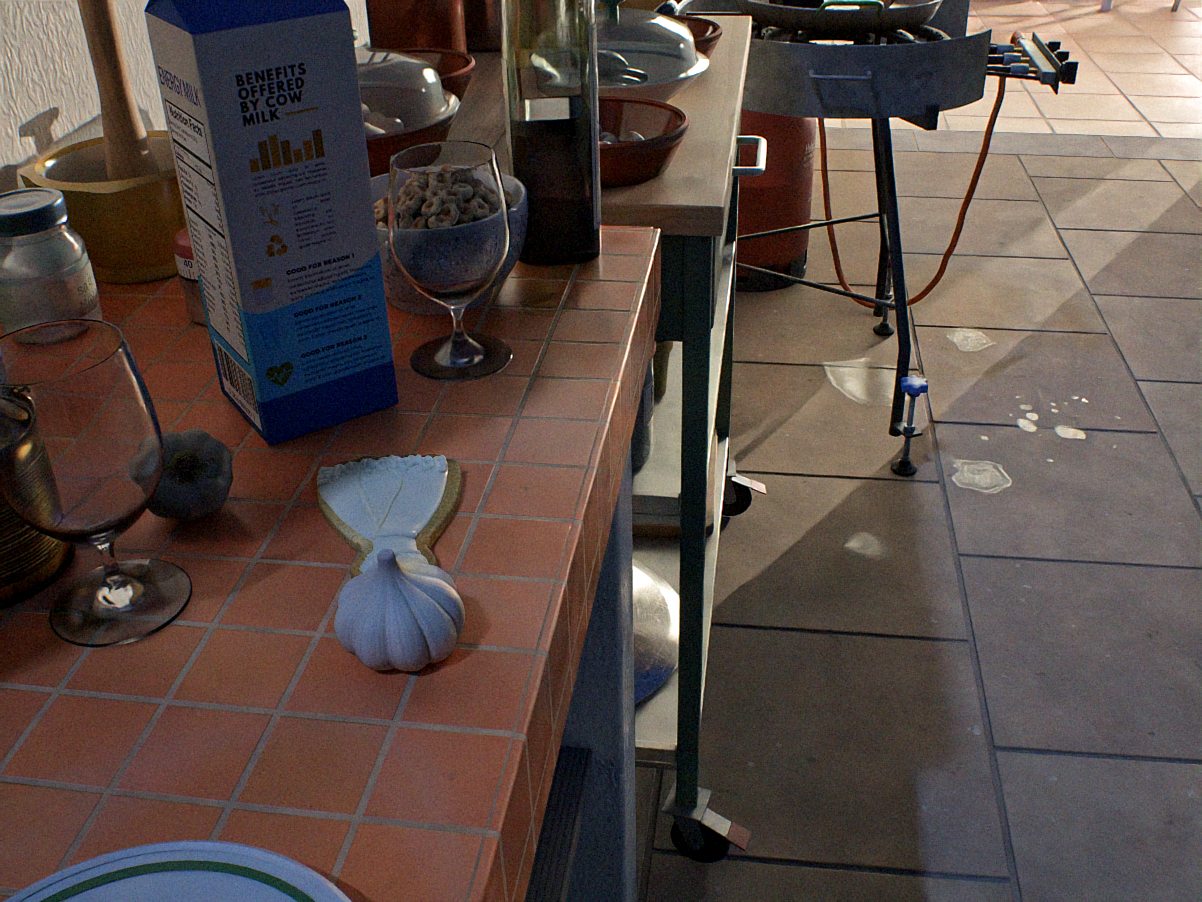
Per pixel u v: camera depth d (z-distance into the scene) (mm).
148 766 460
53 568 562
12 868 417
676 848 1465
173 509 589
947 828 1497
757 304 2869
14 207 753
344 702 489
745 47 1515
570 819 1038
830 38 2178
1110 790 1540
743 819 1521
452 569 565
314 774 455
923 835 1489
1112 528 2044
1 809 441
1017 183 3586
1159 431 2326
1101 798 1529
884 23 1944
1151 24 5502
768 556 2003
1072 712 1666
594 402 701
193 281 787
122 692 496
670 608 1594
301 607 543
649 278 870
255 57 569
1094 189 3528
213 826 434
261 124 585
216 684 500
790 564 1983
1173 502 2107
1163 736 1619
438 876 413
